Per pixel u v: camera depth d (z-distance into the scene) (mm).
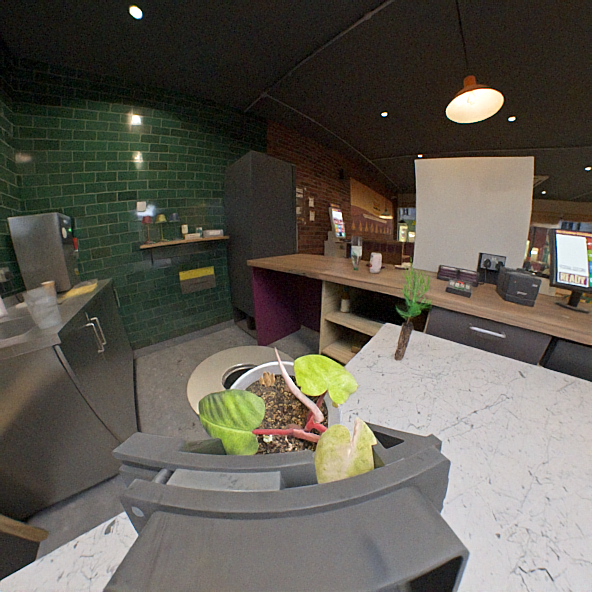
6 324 315
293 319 2113
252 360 609
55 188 691
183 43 617
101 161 890
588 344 191
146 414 890
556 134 745
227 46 727
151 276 1500
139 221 1302
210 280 1969
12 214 472
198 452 61
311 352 1777
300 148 2431
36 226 550
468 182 835
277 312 1914
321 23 582
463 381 340
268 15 525
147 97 930
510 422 190
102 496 351
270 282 1770
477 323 491
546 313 341
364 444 70
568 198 1714
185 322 1845
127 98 821
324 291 1069
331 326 1212
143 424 809
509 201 669
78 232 915
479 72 623
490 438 181
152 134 1113
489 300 514
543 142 936
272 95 1414
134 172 1132
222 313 2171
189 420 935
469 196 861
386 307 1174
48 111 467
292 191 1792
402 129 1847
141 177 1194
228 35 636
